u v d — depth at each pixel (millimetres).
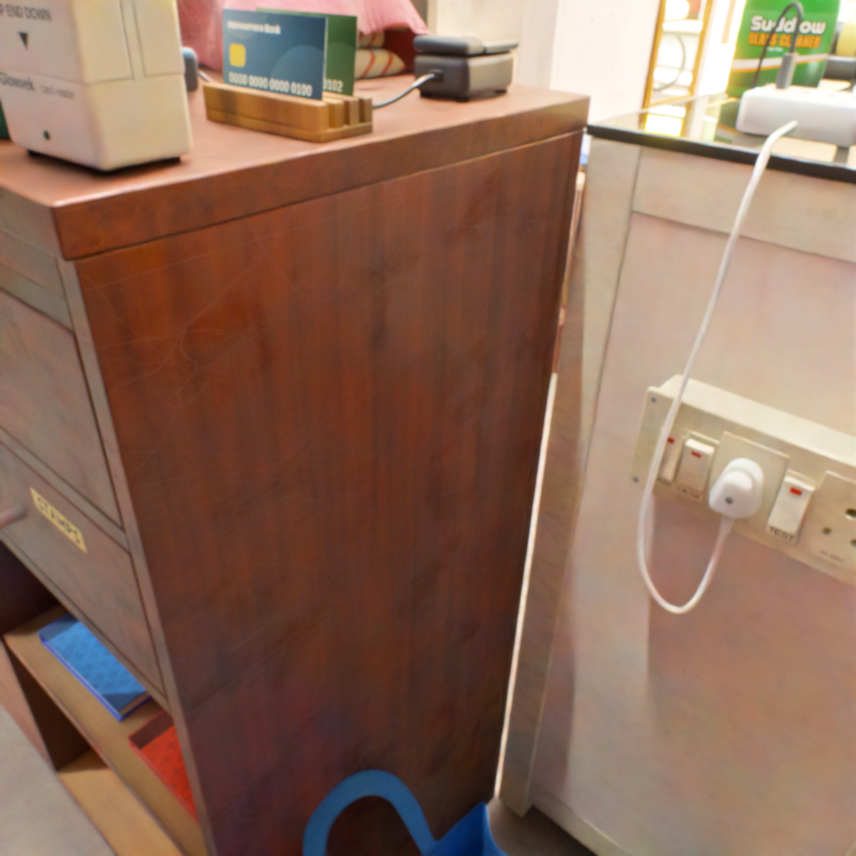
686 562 688
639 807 875
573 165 587
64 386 381
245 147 390
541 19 1875
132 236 328
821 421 553
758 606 654
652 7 2170
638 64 2233
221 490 428
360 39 602
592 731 878
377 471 540
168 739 744
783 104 531
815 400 550
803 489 529
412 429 554
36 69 322
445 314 531
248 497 447
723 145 519
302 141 405
